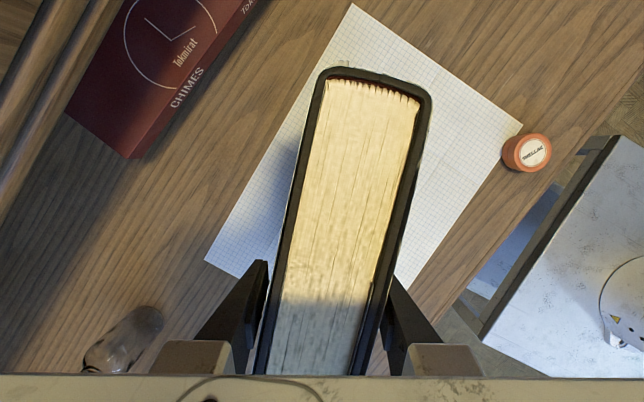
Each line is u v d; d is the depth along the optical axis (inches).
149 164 11.74
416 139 3.47
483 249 12.89
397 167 3.65
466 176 12.26
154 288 12.68
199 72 9.23
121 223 12.12
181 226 12.23
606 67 11.70
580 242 18.14
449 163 12.14
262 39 11.07
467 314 21.48
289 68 11.28
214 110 11.46
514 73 11.61
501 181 12.38
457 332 43.73
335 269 3.86
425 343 3.07
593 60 11.63
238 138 11.68
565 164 12.37
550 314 18.96
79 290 12.57
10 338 12.85
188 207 12.10
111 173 11.75
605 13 11.33
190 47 8.69
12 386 2.02
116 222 12.11
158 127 9.45
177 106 9.54
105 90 8.82
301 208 3.70
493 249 12.93
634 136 39.39
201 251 12.46
